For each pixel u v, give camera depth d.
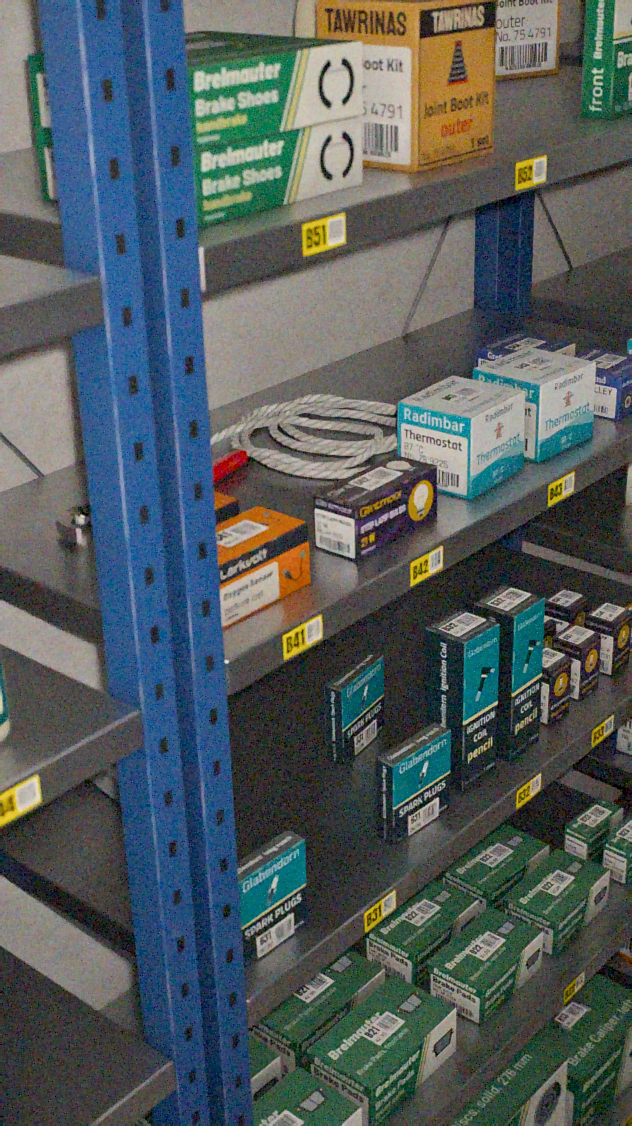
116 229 0.982
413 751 1.533
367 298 1.923
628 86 1.495
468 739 1.613
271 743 1.742
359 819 1.598
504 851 2.059
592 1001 2.264
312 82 1.142
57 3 0.922
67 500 1.506
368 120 1.277
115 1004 1.892
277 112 1.123
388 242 1.926
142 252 1.033
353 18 1.250
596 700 1.807
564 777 2.759
